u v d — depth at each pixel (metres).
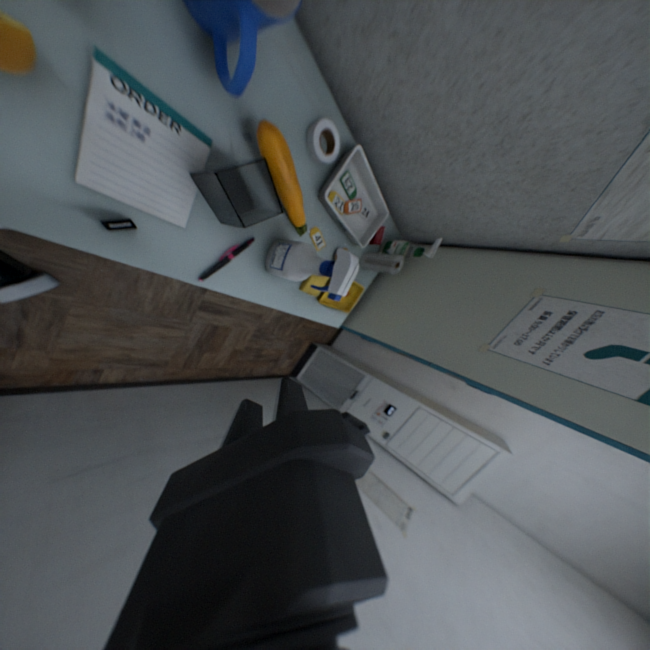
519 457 1.310
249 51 0.193
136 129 0.223
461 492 1.212
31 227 0.220
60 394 0.931
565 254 0.484
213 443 0.990
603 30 0.188
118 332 0.997
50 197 0.217
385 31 0.241
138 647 0.052
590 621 0.849
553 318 0.457
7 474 0.605
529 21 0.198
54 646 0.395
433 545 0.911
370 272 0.686
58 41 0.176
